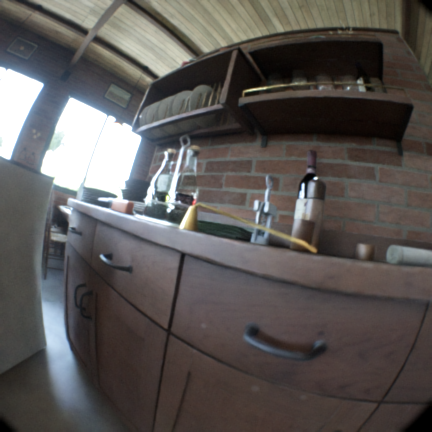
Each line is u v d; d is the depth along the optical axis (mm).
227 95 626
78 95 2292
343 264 169
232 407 206
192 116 752
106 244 495
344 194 552
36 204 630
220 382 229
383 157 470
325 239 544
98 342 477
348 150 559
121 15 1375
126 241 436
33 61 1400
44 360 507
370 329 140
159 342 318
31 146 1856
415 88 347
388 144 457
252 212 746
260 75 858
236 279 265
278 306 222
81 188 1733
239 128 774
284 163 706
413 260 151
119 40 1857
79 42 1719
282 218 671
